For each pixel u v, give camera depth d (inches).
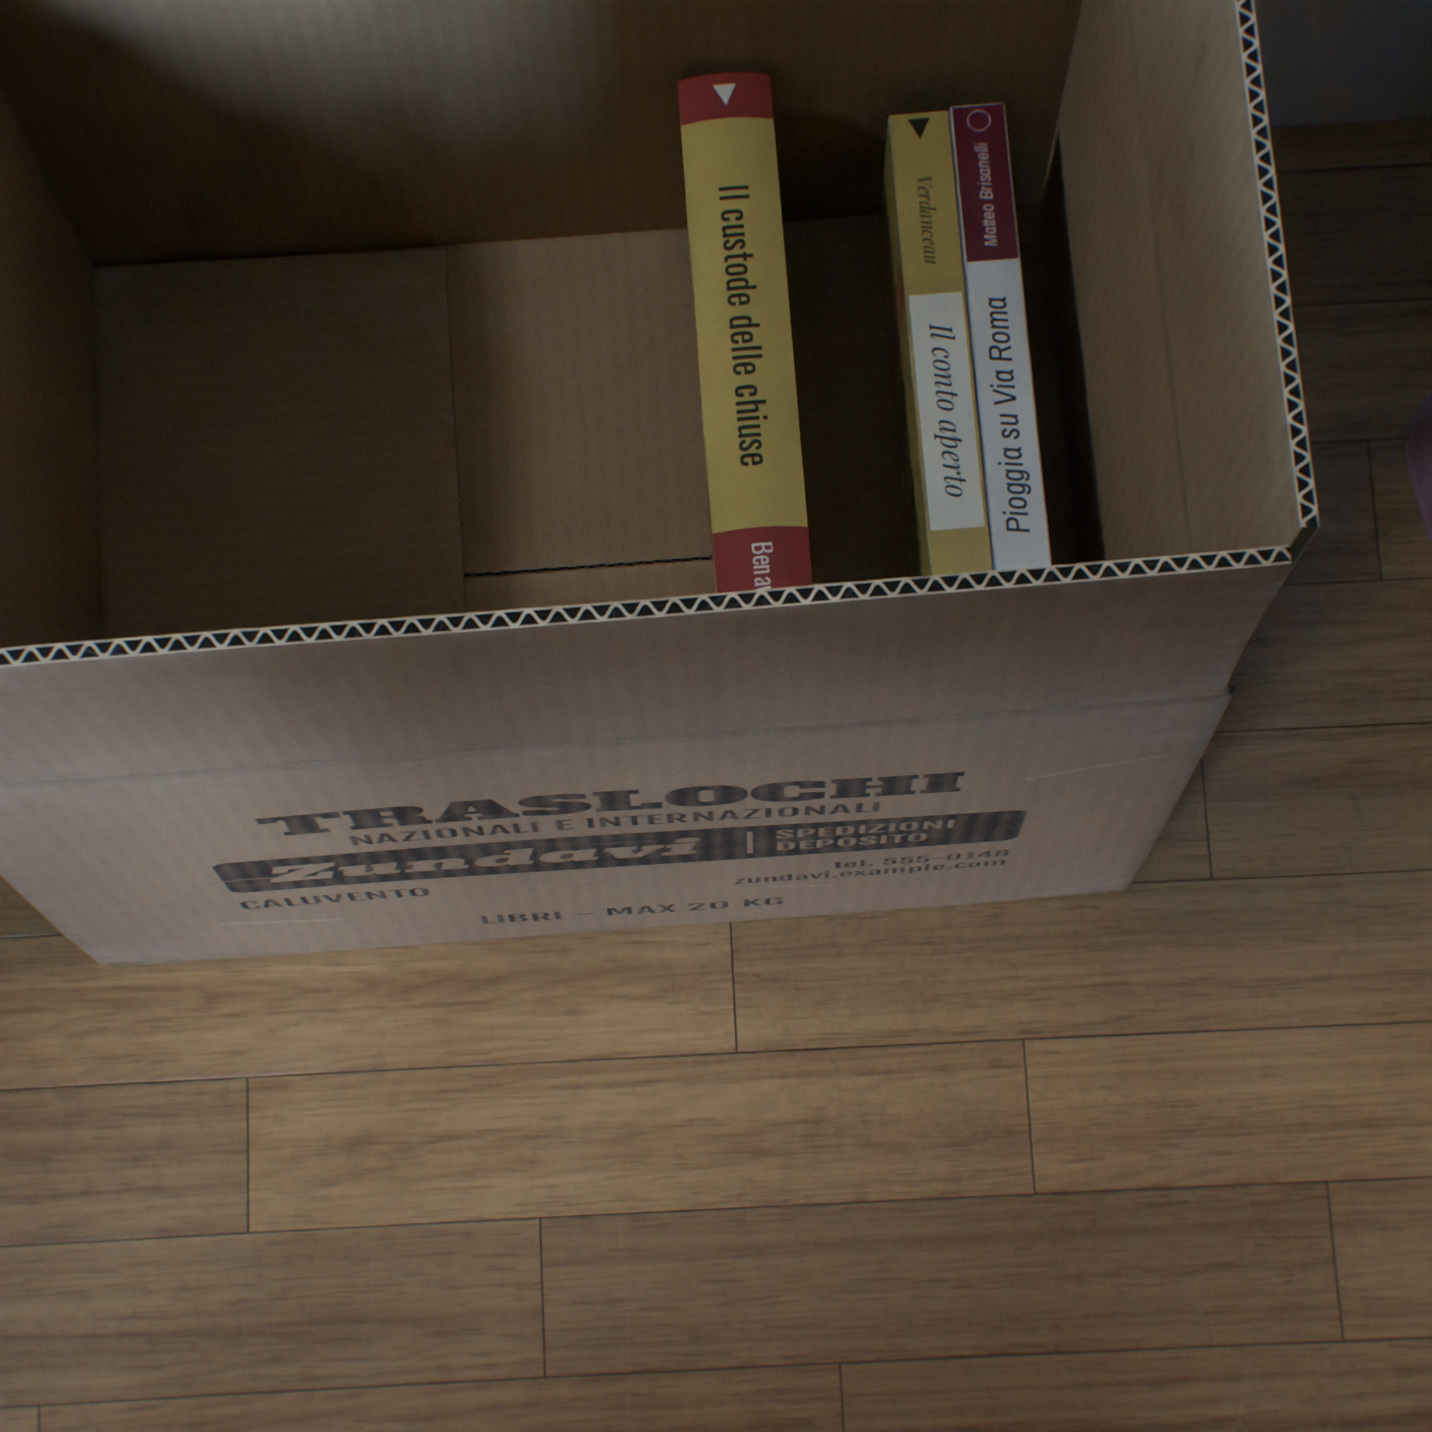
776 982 50.80
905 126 49.09
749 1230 49.82
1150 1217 49.83
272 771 39.95
